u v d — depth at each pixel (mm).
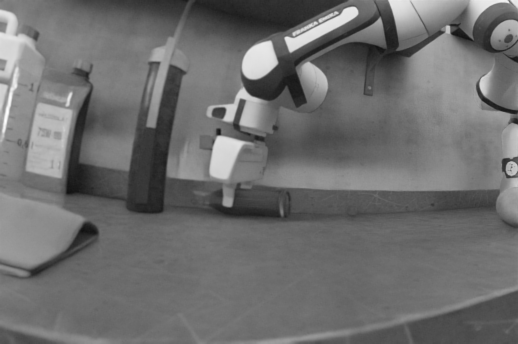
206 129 536
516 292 167
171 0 515
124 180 376
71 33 332
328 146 732
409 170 874
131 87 429
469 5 597
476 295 154
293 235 322
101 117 370
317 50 441
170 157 467
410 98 937
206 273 135
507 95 851
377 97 862
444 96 1028
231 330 80
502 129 1172
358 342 103
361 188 764
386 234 386
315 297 134
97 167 339
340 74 800
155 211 308
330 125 749
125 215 239
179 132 492
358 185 760
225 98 580
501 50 615
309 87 493
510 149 827
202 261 156
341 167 742
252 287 131
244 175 457
